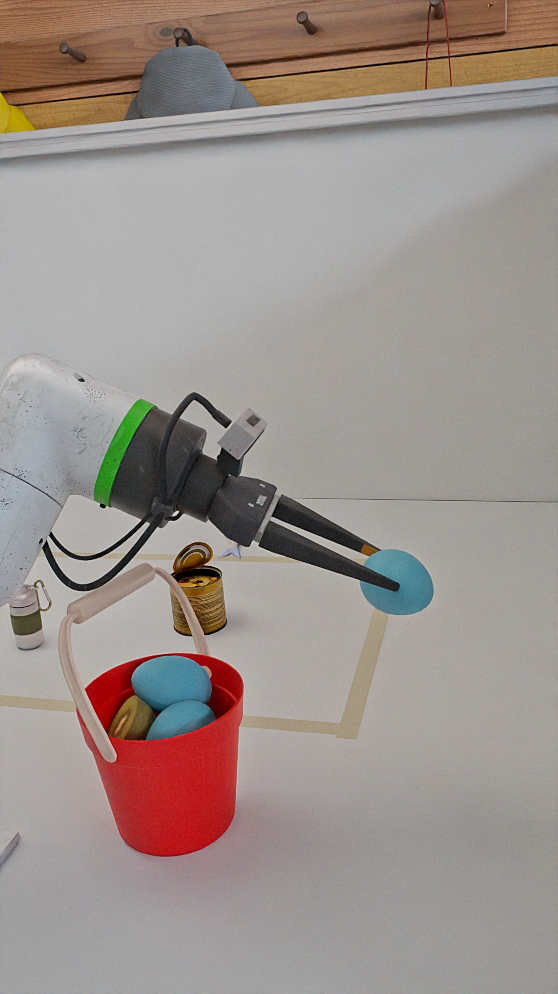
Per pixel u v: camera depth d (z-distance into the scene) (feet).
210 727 2.545
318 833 2.763
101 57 6.208
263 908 2.488
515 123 4.794
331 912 2.456
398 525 5.226
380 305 5.289
